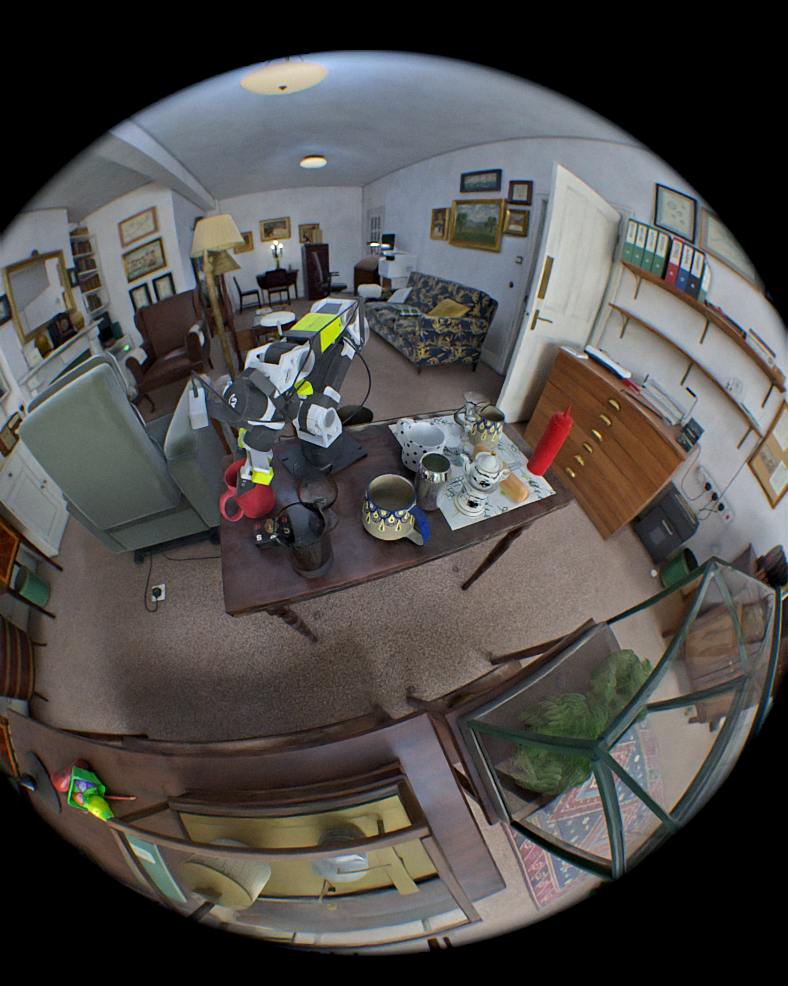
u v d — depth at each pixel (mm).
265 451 444
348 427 715
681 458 695
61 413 465
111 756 187
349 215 3799
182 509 1077
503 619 1086
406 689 920
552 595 1140
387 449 662
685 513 918
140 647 918
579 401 1264
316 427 509
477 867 116
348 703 884
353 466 625
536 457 590
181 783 205
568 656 397
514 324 2118
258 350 366
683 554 930
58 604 927
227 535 506
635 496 1034
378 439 685
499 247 1739
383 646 1033
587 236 727
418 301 2758
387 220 3215
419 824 108
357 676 954
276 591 441
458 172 1417
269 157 1327
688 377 750
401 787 192
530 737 182
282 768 260
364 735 302
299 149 1253
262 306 4812
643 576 1143
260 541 467
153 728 685
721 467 659
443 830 187
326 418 509
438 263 2731
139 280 1888
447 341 2221
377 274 3533
